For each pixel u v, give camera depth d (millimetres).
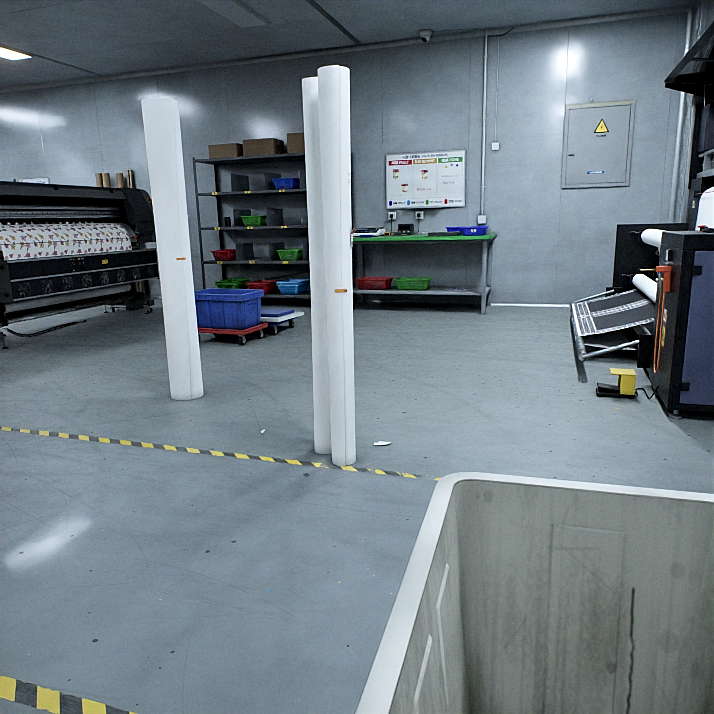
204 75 7093
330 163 2150
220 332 4811
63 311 5565
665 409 2995
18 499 2179
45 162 8089
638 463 2358
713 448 2488
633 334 4444
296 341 4919
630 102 5770
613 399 3177
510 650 812
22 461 2533
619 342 4337
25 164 8200
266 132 7011
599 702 784
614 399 3177
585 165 6014
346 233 2221
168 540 1871
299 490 2195
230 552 1794
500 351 4371
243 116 7056
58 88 7764
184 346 3295
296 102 6818
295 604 1543
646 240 4944
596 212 6098
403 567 1694
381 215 6804
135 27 5684
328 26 5796
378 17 5573
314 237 2352
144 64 7002
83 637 1439
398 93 6445
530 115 6087
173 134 3061
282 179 6596
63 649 1399
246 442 2688
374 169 6711
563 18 5732
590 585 767
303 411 3105
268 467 2408
